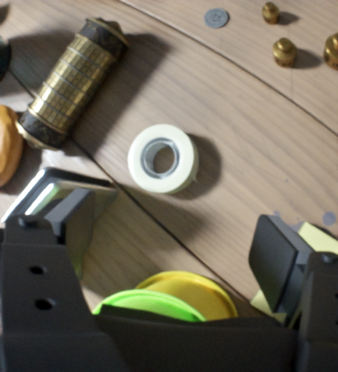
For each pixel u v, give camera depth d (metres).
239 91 0.259
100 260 0.273
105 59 0.275
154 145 0.260
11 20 0.401
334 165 0.219
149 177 0.252
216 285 0.228
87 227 0.105
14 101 0.356
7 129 0.306
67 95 0.271
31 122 0.270
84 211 0.097
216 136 0.259
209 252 0.241
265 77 0.254
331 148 0.223
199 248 0.245
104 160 0.291
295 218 0.223
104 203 0.266
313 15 0.247
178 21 0.295
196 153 0.254
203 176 0.256
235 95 0.260
